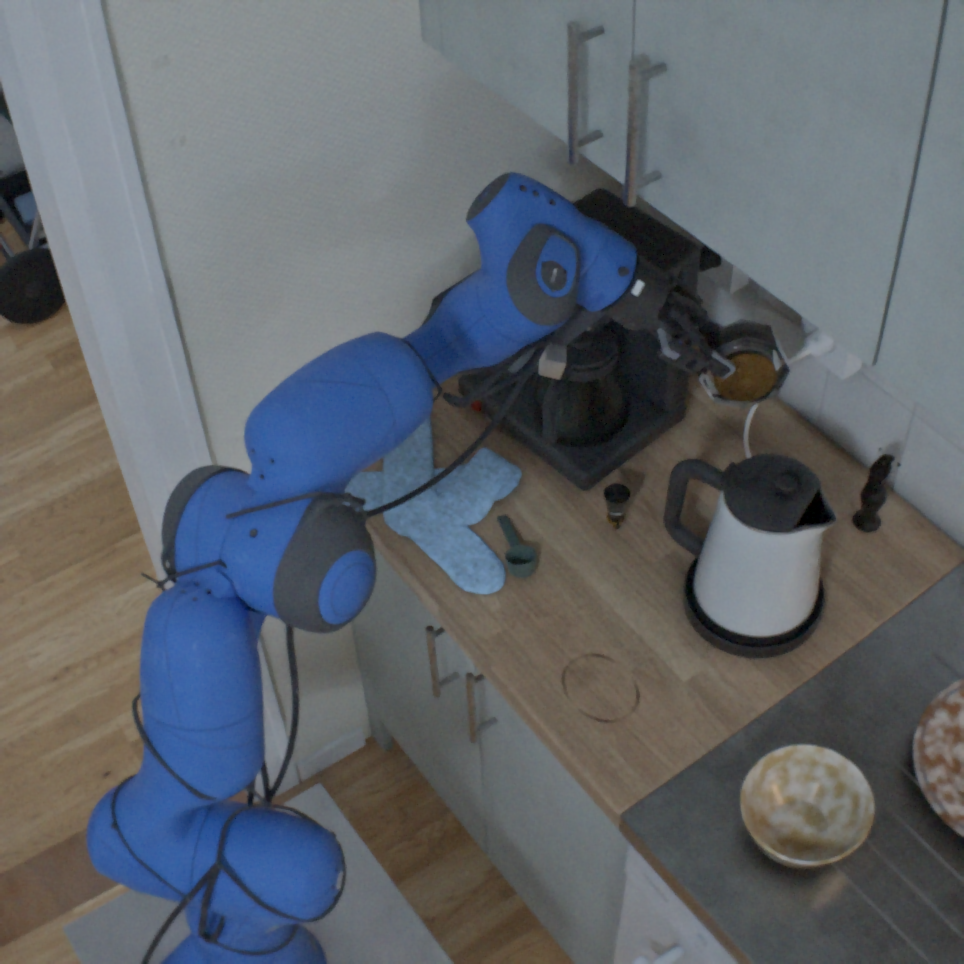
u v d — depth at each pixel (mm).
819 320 1221
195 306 1696
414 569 1735
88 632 2769
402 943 1472
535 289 1332
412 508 1799
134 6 1409
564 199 1418
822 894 1352
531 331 1356
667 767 1490
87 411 3272
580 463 1795
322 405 1148
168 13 1438
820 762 1430
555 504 1802
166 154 1542
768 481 1515
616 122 1372
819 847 1387
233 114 1565
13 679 2685
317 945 1459
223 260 1681
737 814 1437
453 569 1722
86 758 2536
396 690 2212
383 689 2287
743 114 1191
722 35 1168
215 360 1767
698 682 1574
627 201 1339
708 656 1601
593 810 1633
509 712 1748
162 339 1678
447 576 1723
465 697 1890
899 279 1102
